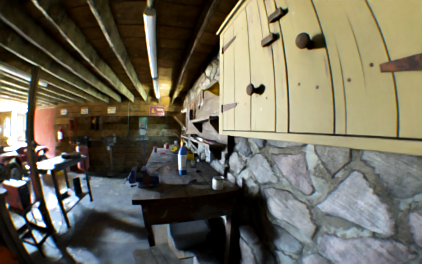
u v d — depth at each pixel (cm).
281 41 29.2
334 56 17.7
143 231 150.0
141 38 122.2
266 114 37.1
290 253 53.3
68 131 306.6
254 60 40.8
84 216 144.3
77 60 125.8
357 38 12.7
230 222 102.3
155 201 78.7
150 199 77.7
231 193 96.3
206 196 89.9
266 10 32.5
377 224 20.3
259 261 71.9
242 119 48.9
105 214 166.2
